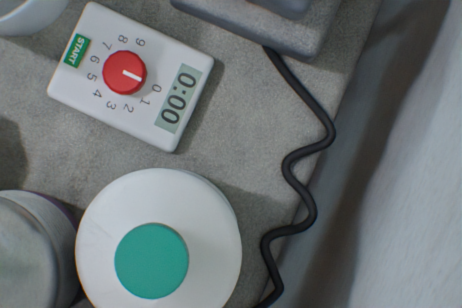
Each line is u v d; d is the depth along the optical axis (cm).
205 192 54.8
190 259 52.9
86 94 67.7
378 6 69.8
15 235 54.1
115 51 67.8
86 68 67.8
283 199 69.2
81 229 54.9
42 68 69.4
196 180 55.2
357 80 121.1
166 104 67.7
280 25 64.4
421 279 47.5
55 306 56.4
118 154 69.2
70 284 60.3
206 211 54.2
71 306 69.0
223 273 54.3
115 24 67.8
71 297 62.9
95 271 54.0
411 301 47.6
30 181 69.2
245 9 64.4
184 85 67.7
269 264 68.4
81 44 67.4
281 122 69.3
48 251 55.0
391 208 63.4
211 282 53.9
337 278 73.4
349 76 69.6
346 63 69.4
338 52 69.4
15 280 53.4
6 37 69.4
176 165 69.2
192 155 69.2
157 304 53.4
